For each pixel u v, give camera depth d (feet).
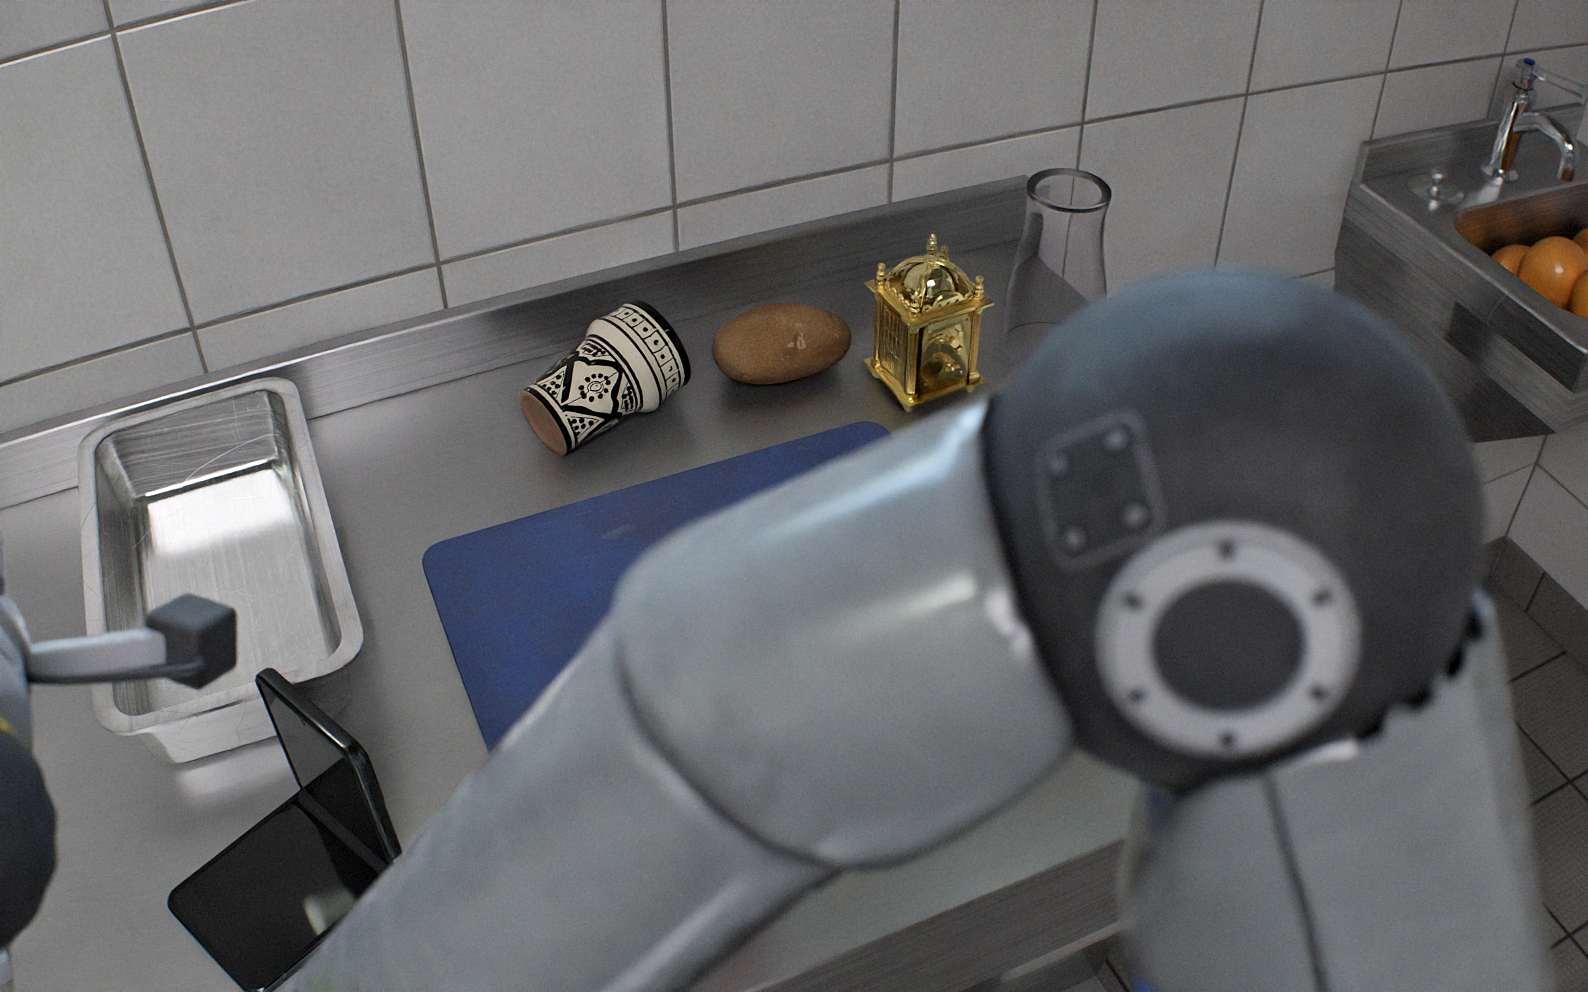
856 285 4.075
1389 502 0.666
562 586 3.101
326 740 2.329
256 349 3.479
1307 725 0.691
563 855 0.897
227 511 3.332
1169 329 0.723
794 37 3.591
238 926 2.428
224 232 3.243
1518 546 7.090
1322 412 0.675
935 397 3.619
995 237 4.229
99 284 3.170
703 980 2.414
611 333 3.438
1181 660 0.693
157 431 3.296
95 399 3.349
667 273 3.813
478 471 3.450
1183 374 0.698
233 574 3.167
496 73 3.305
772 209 3.907
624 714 0.860
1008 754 0.762
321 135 3.205
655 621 0.848
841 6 3.588
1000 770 0.770
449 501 3.366
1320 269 5.087
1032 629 0.742
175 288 3.272
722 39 3.508
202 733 2.686
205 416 3.334
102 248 3.118
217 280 3.312
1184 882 0.763
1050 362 0.768
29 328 3.148
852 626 0.776
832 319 3.662
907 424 3.591
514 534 3.227
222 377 3.425
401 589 3.140
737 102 3.644
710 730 0.813
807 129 3.789
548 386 3.381
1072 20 3.918
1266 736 0.699
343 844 2.580
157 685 2.903
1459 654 0.734
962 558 0.752
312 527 3.040
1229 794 0.720
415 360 3.638
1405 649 0.687
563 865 0.899
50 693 2.877
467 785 1.007
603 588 3.098
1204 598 0.677
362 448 3.518
